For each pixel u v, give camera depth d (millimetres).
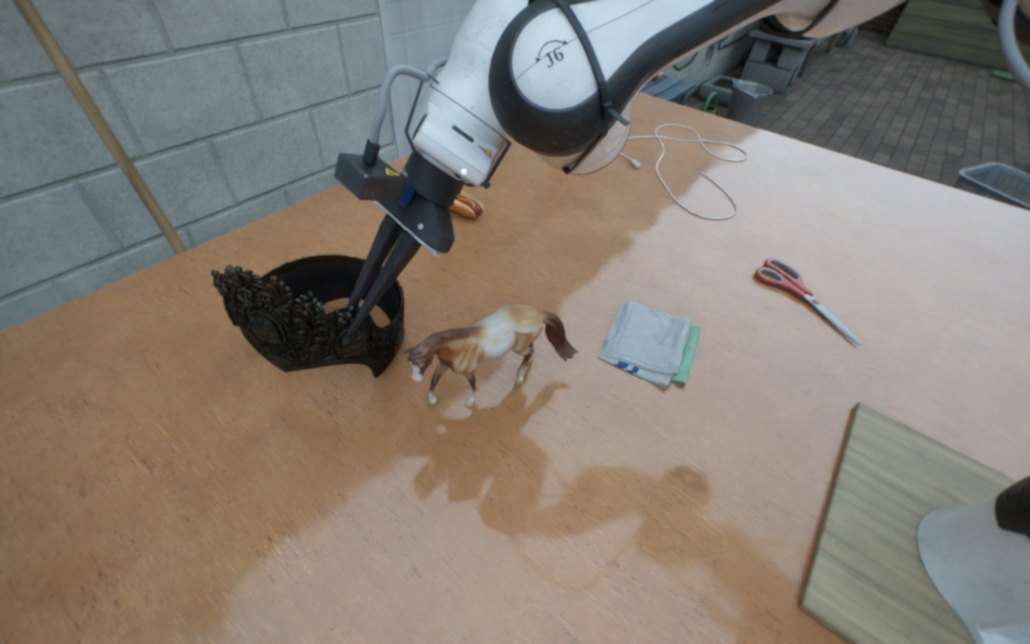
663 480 537
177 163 1168
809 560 483
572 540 483
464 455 544
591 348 675
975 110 4124
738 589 460
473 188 977
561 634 424
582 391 620
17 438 526
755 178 1086
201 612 420
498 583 451
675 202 986
